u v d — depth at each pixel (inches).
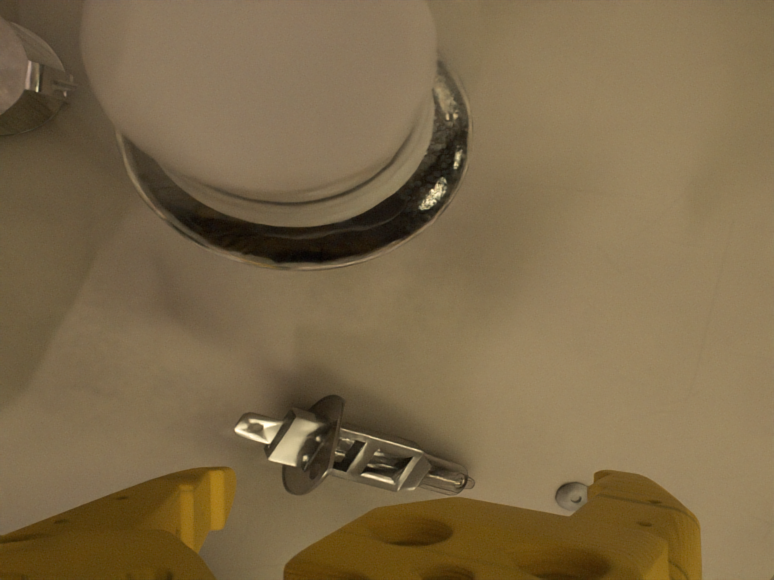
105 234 5.83
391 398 6.25
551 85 5.84
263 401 6.17
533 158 5.94
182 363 6.06
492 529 2.03
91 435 6.13
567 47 5.79
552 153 5.94
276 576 6.48
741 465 6.57
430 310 6.12
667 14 5.80
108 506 3.81
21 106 5.58
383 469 5.97
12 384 6.00
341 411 5.65
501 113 5.85
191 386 6.11
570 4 5.74
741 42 5.88
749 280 6.26
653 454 6.50
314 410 6.12
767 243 6.21
